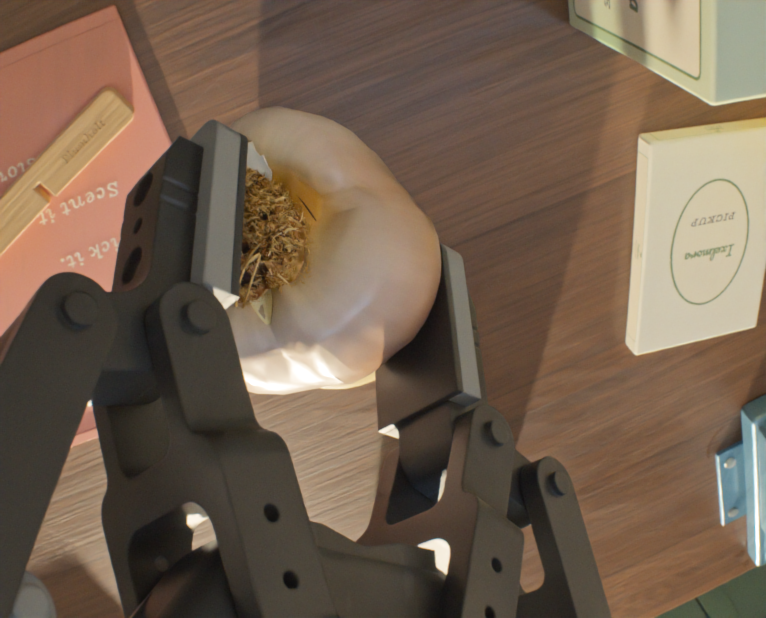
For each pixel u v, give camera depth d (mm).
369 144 393
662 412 528
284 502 110
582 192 433
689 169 424
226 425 115
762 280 474
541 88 398
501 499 151
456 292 174
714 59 272
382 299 156
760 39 271
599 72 401
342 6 357
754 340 517
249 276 156
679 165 421
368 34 367
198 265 129
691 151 419
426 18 369
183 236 133
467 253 435
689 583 637
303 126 159
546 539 159
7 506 88
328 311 153
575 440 521
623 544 588
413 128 394
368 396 466
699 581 640
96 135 350
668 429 538
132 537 121
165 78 355
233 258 133
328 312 153
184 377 114
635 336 474
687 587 639
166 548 126
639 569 609
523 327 467
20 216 359
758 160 431
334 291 153
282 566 105
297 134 158
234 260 133
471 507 139
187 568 111
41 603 85
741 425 555
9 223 360
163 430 131
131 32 341
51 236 375
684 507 584
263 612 100
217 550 111
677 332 478
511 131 406
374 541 154
